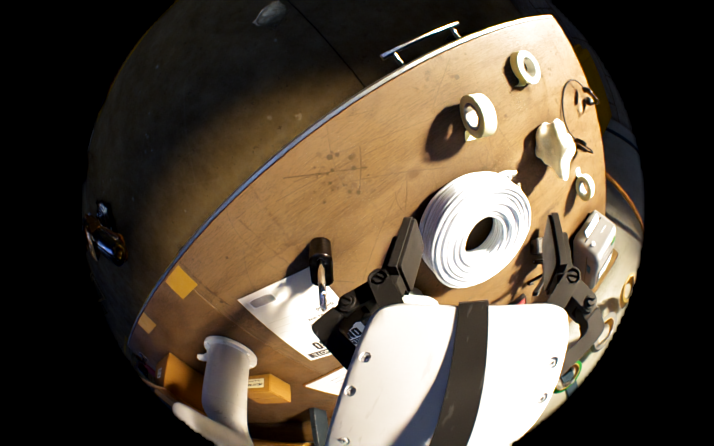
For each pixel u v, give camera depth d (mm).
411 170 312
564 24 536
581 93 292
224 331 382
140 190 1038
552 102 296
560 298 80
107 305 1323
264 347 411
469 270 321
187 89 902
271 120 1071
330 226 326
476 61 262
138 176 1002
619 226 463
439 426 51
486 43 250
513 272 429
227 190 1163
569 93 291
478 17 944
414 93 273
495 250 326
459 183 295
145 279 1279
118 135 836
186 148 1029
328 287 362
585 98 291
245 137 1079
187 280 326
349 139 286
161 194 1087
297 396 526
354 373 88
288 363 441
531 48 253
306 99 1060
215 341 380
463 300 430
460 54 257
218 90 953
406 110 281
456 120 293
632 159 460
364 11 903
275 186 294
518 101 291
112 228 1017
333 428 67
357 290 139
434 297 410
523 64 249
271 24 861
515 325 78
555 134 271
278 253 330
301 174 293
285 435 600
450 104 284
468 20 955
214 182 1133
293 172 291
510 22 234
